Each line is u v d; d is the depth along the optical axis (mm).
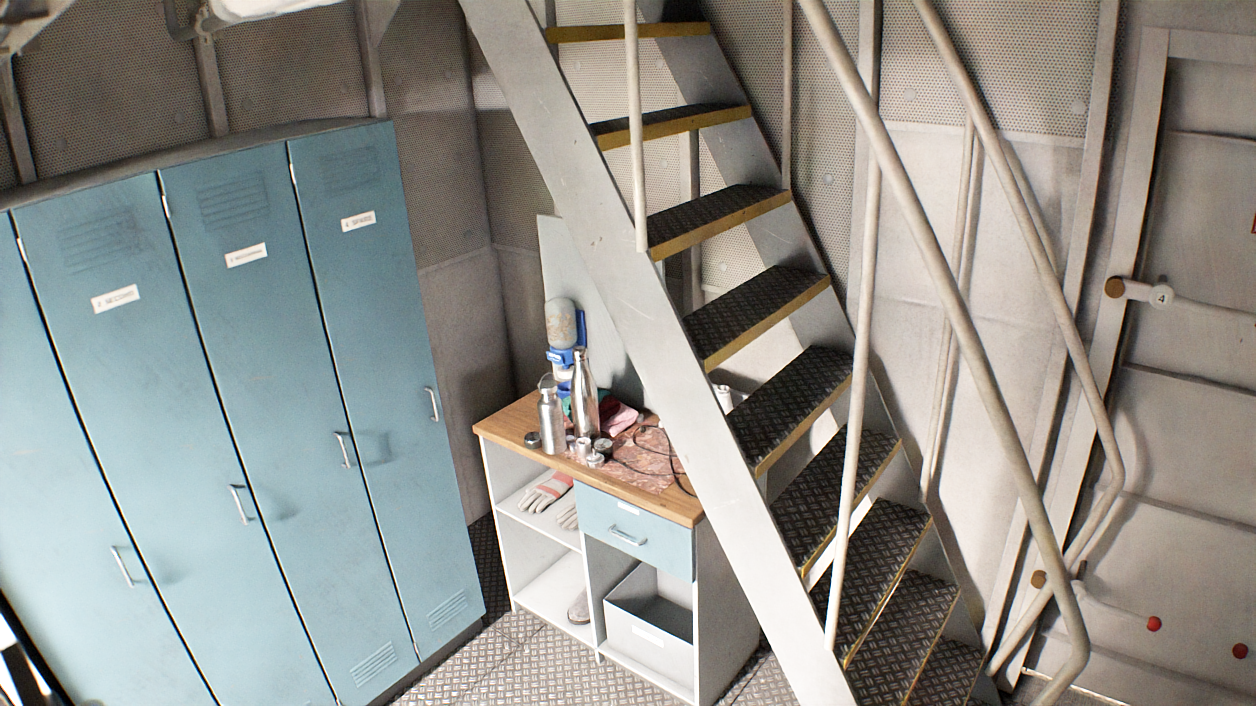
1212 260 1463
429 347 2015
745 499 1514
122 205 1271
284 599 1773
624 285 1507
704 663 2039
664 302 1455
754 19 1825
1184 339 1562
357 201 1724
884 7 1608
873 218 1112
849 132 1784
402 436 2001
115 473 1359
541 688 2265
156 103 1699
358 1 2092
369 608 2020
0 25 514
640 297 1491
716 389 1964
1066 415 1713
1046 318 1665
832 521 1643
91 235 1232
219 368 1521
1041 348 1698
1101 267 1540
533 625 2532
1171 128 1426
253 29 1864
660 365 1526
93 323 1270
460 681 2296
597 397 2051
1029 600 1945
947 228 1746
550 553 2689
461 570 2309
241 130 1917
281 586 1760
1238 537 1609
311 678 1886
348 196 1700
